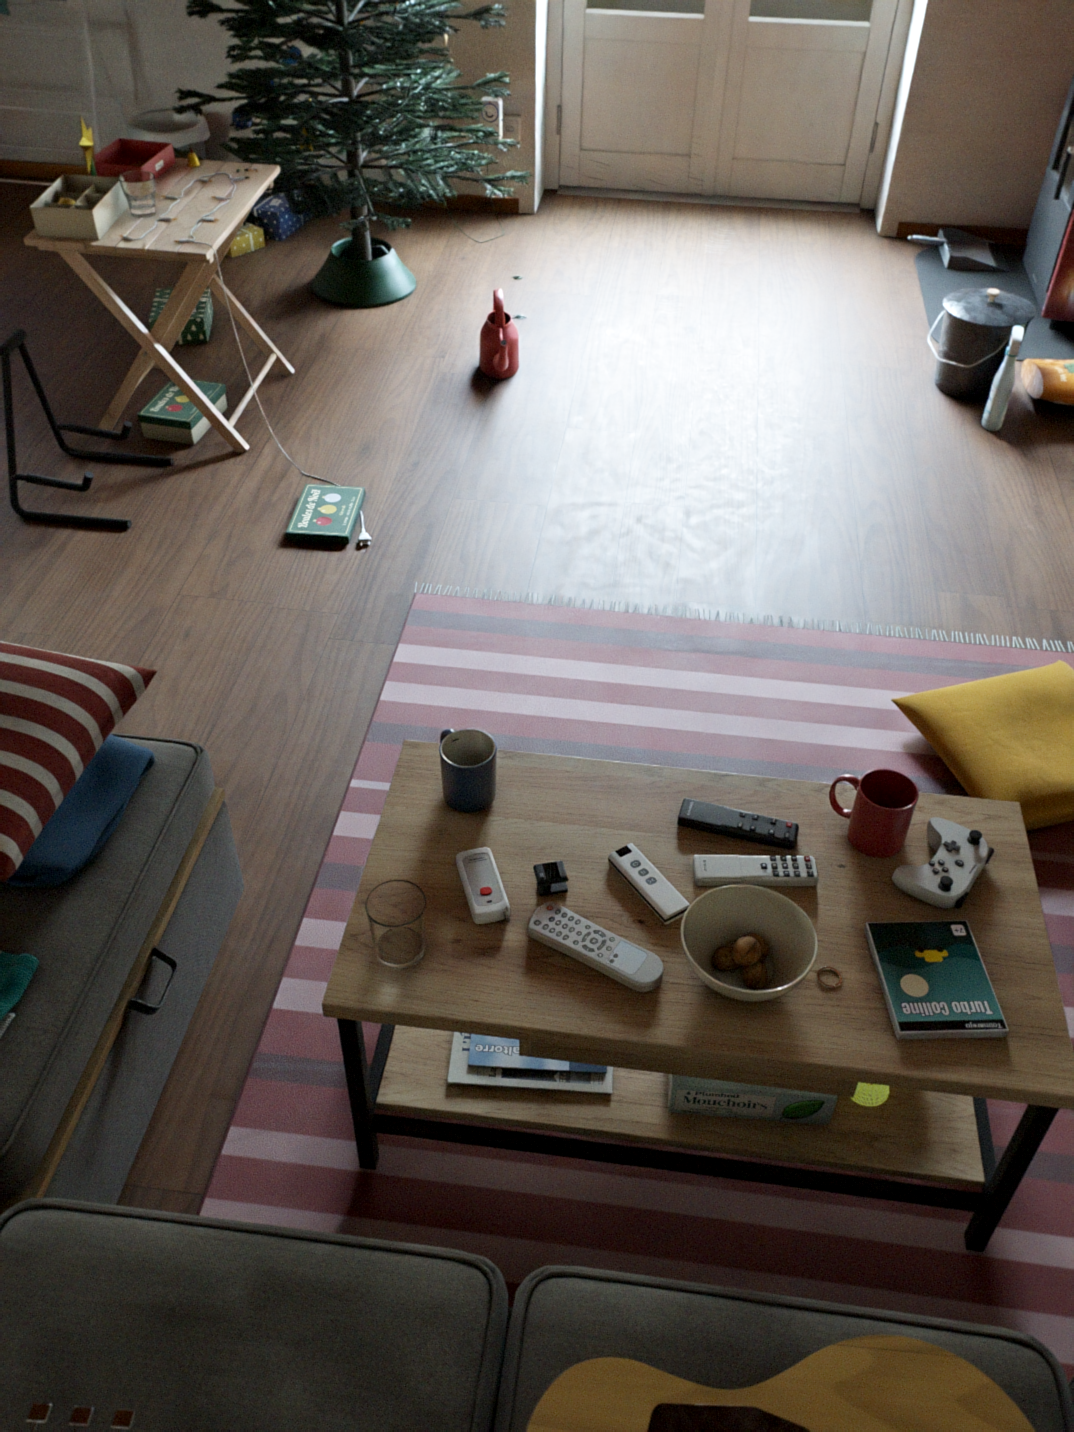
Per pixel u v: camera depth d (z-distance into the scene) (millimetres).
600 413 3571
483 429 3491
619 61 4563
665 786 1861
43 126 4706
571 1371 1163
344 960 1616
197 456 3352
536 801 1833
